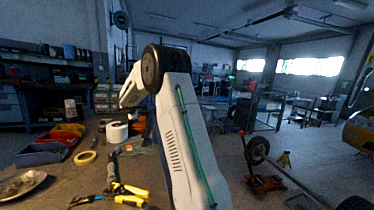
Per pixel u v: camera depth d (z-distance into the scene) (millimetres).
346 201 1298
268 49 9507
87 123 1307
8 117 2507
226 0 4455
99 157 879
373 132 2247
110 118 1468
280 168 1950
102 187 679
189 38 10999
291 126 4547
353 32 5899
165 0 4906
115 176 703
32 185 656
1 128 2795
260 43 10040
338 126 5078
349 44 5941
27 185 644
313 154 2988
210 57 12083
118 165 829
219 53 12259
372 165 2870
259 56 10199
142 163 866
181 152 282
